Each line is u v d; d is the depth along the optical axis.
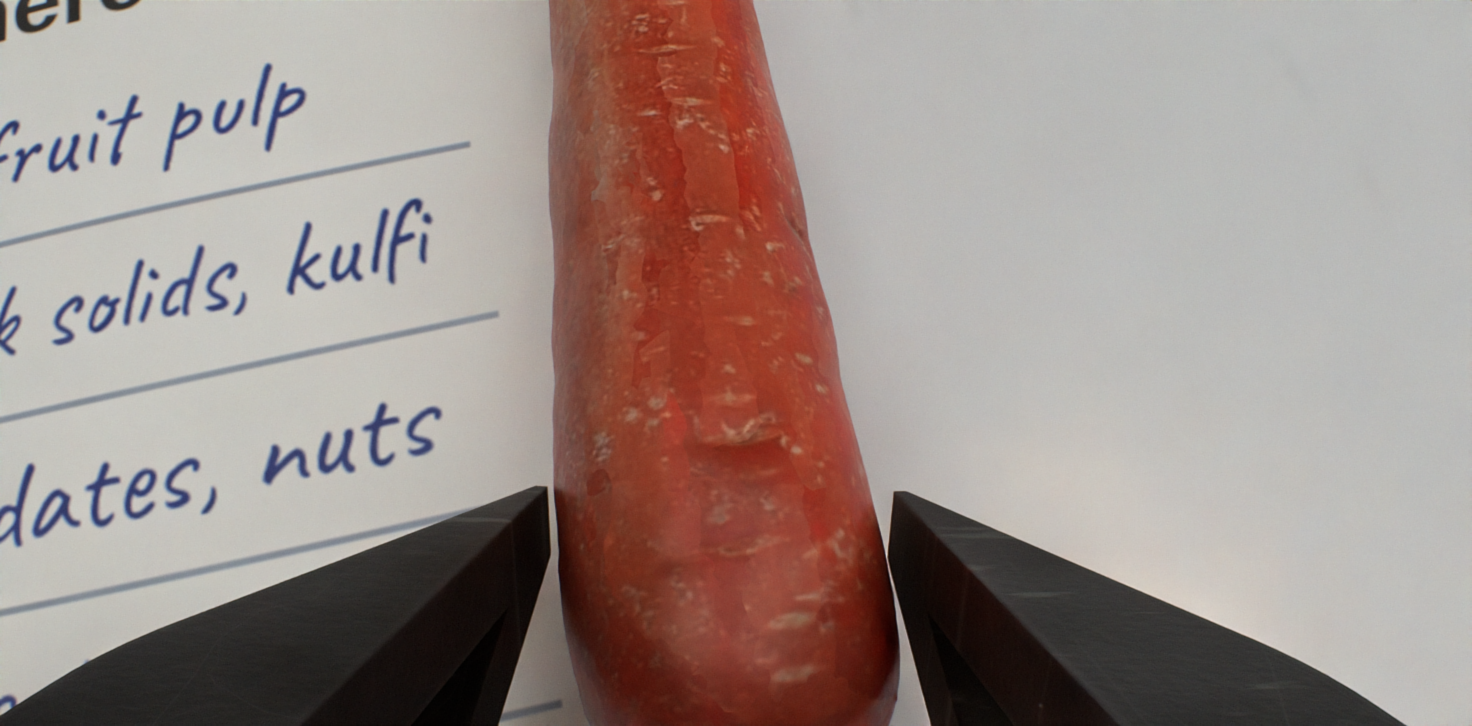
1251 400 0.171
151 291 0.175
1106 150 0.182
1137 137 0.183
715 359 0.131
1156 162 0.182
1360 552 0.164
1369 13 0.189
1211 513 0.166
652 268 0.136
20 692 0.159
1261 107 0.184
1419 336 0.173
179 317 0.174
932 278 0.177
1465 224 0.179
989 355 0.173
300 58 0.187
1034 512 0.166
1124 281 0.176
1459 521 0.166
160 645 0.088
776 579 0.122
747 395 0.130
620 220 0.140
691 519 0.124
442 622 0.106
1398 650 0.161
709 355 0.131
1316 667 0.160
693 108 0.145
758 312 0.135
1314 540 0.165
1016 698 0.101
